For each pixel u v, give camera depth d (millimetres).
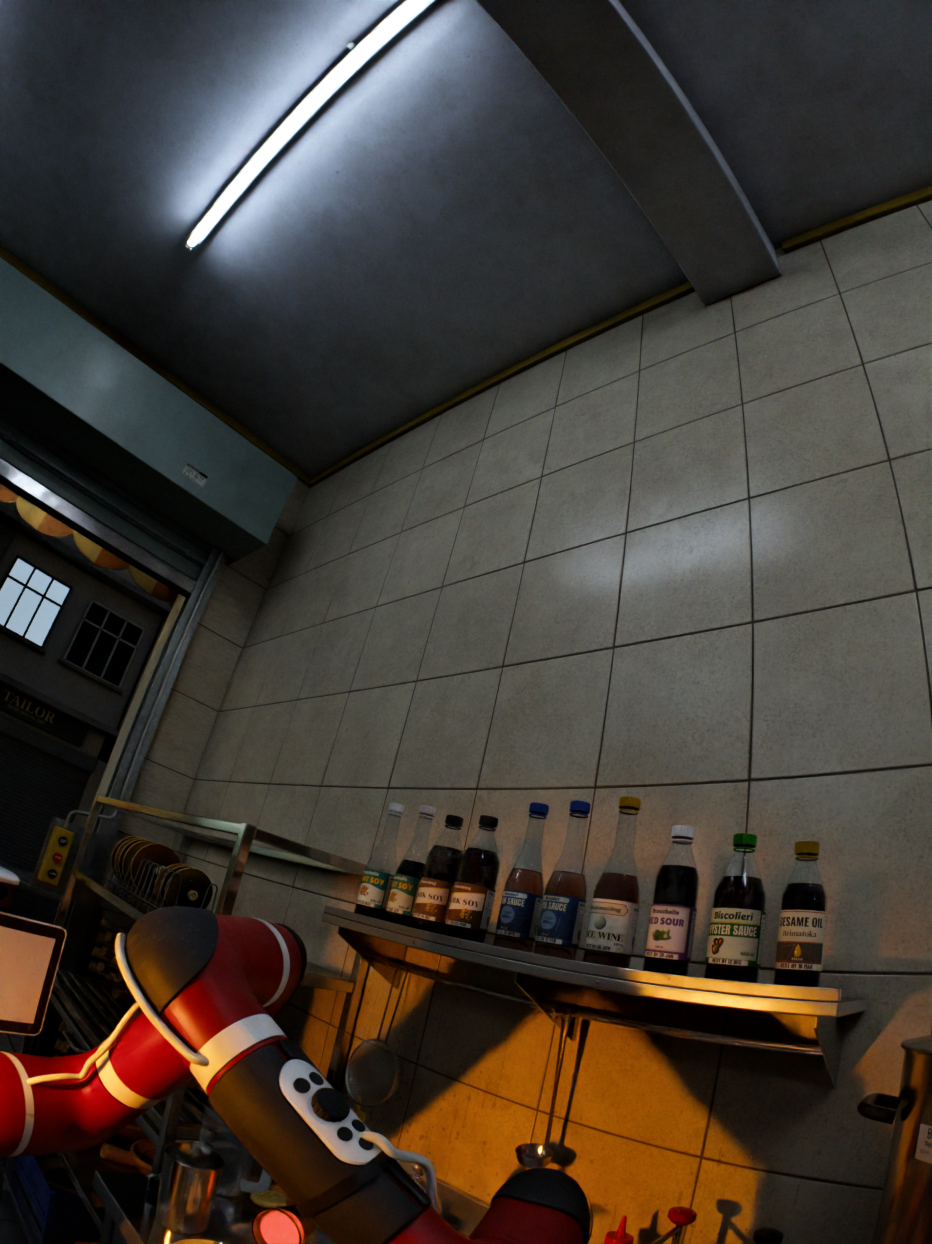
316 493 2969
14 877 633
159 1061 583
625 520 1479
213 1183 675
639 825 1074
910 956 679
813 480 1170
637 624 1304
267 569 2816
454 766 1453
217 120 1502
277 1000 591
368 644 1965
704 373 1545
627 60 1116
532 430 1953
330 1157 364
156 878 1598
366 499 2528
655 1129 765
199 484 2252
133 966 469
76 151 1585
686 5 1056
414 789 1506
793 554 1126
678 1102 770
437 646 1723
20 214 1814
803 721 964
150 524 2365
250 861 1823
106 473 2196
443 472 2202
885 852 776
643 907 988
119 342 2361
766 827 920
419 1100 1040
